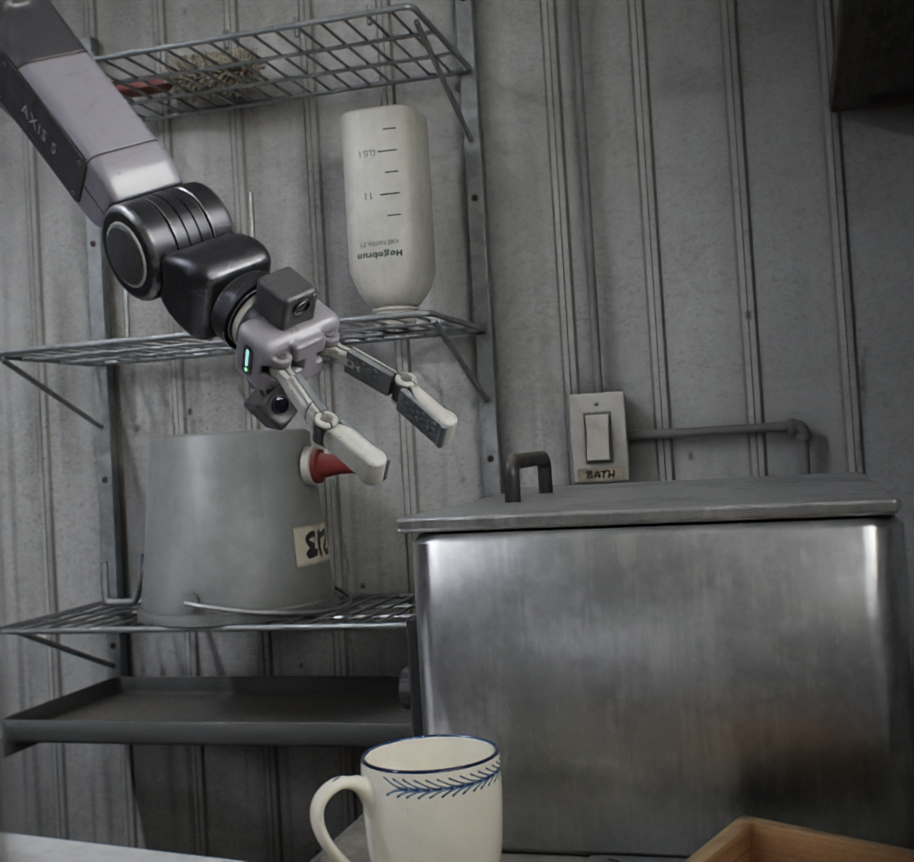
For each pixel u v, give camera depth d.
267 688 1.690
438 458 1.658
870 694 0.792
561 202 1.610
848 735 0.795
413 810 0.706
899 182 1.492
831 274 1.514
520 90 1.633
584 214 1.580
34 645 1.840
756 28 1.545
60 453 1.832
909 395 1.485
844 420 1.504
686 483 1.186
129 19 1.809
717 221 1.555
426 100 1.671
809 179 1.523
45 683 1.833
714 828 0.819
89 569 1.814
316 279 1.710
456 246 1.656
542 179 1.622
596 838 0.842
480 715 0.867
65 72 0.702
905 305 1.488
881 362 1.495
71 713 1.641
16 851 1.012
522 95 1.632
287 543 1.471
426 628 0.885
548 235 1.619
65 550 1.827
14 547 1.853
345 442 0.588
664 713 0.830
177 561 1.450
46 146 0.705
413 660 0.946
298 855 1.710
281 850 1.715
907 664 0.798
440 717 0.877
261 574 1.445
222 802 1.745
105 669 1.804
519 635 0.860
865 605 0.793
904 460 1.486
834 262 1.510
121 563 1.785
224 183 1.759
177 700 1.687
